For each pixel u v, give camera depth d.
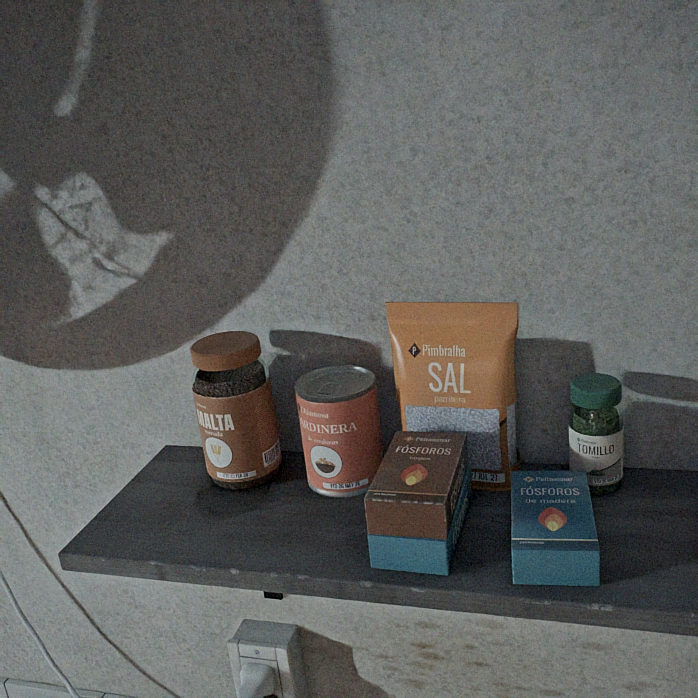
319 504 0.745
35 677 1.099
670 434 0.731
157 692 1.042
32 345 0.898
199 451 0.867
